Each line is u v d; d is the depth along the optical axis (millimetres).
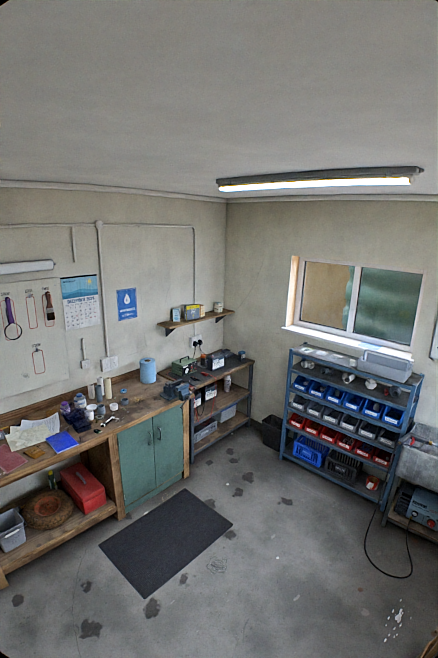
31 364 2419
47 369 2520
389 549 2383
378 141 1048
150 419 2654
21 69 556
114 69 594
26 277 2296
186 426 2998
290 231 3165
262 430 3638
